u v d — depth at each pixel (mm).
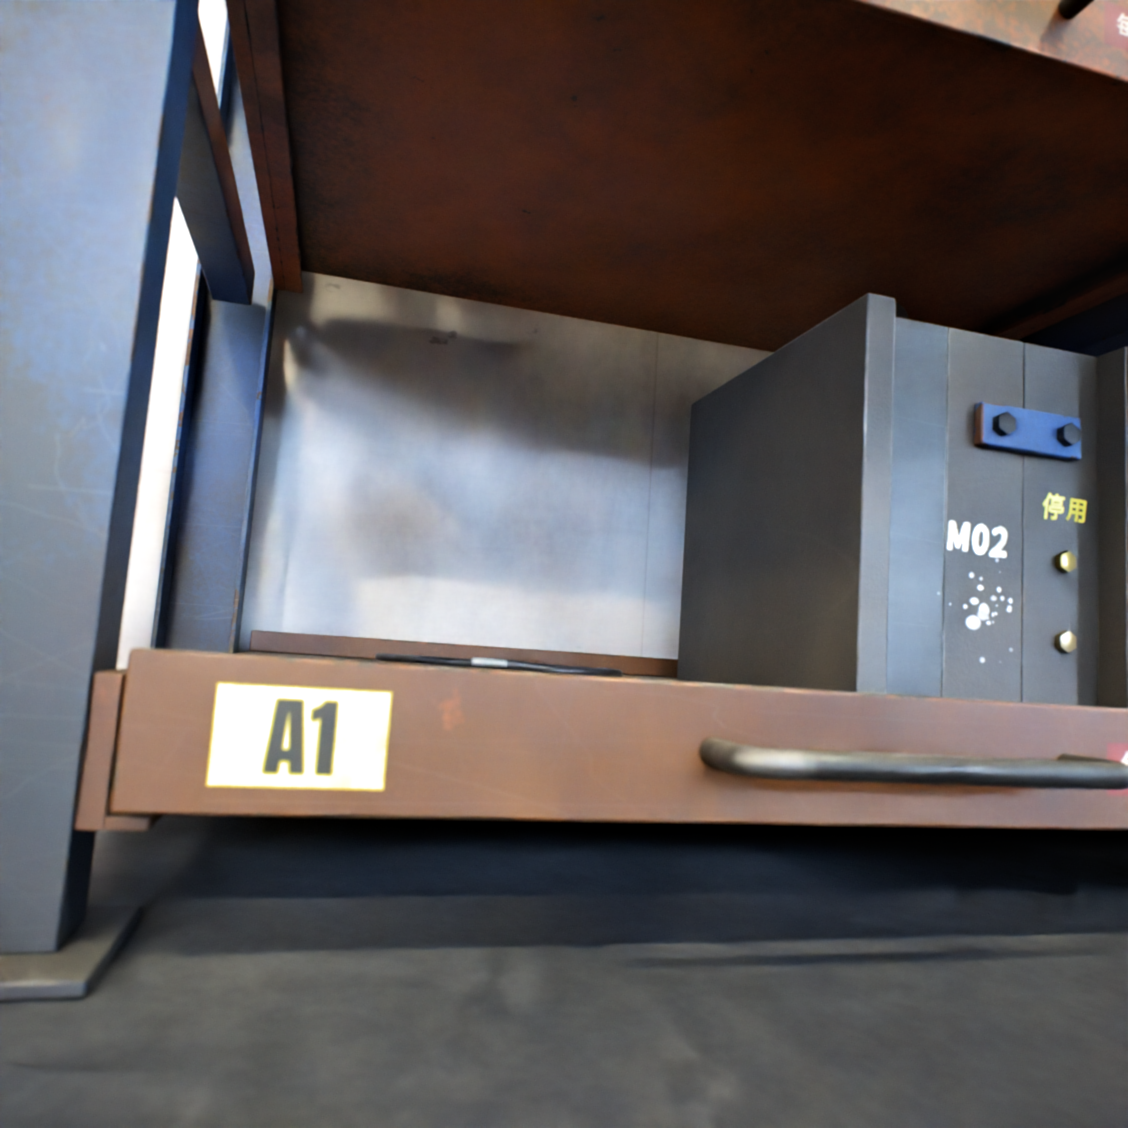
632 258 860
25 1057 288
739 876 604
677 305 966
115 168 393
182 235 972
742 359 1147
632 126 648
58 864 362
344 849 605
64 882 362
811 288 901
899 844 759
